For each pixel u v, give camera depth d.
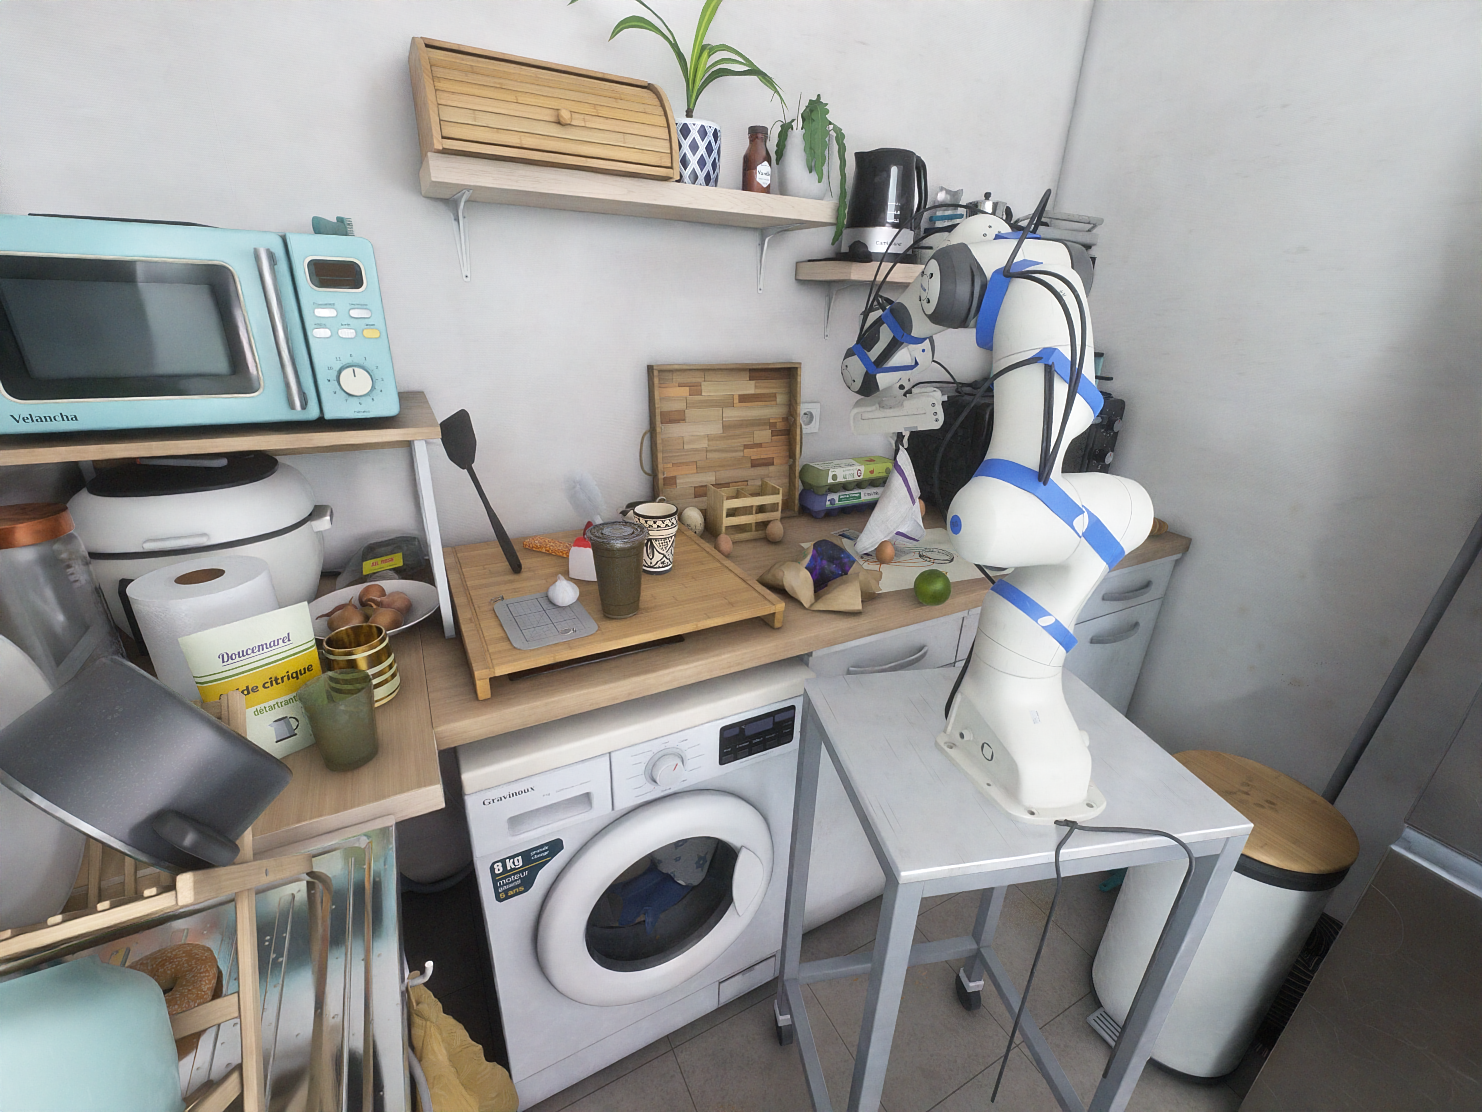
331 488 1.243
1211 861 0.790
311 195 1.076
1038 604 0.765
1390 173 1.248
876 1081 0.827
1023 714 0.788
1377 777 1.407
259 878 0.500
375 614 1.034
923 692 0.999
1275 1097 1.069
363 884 0.651
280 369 0.837
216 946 0.590
